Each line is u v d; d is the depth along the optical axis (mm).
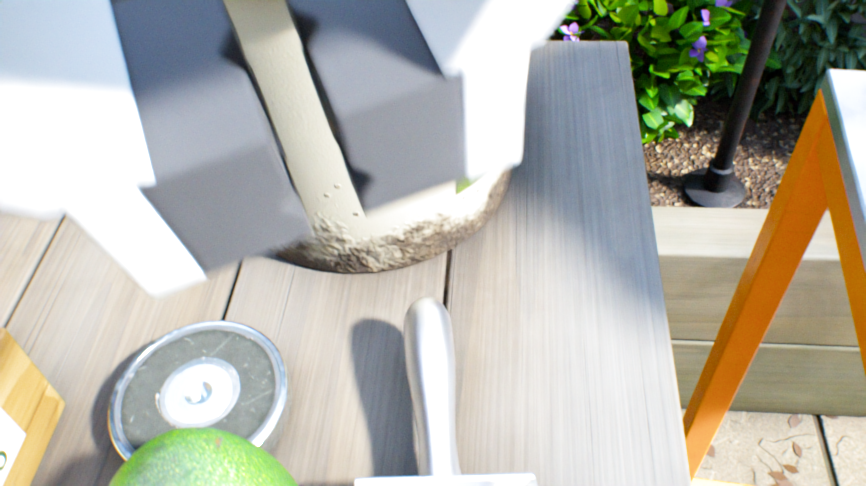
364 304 393
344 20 57
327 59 56
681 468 329
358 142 57
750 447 1244
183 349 358
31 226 440
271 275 409
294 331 384
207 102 55
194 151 53
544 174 450
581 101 492
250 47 292
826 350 1132
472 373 364
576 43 533
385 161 60
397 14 57
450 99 56
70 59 51
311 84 302
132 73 56
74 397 365
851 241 459
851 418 1269
